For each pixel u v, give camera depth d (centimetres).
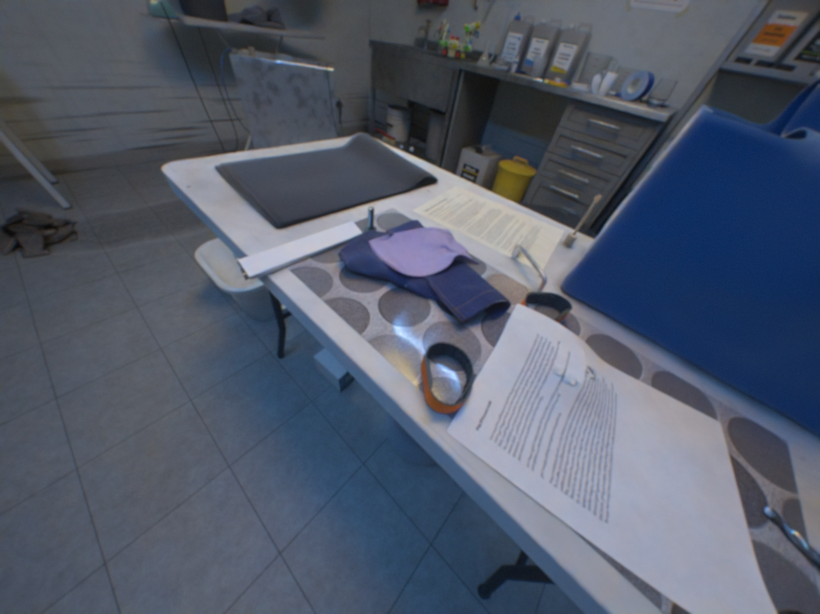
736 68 122.9
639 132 141.5
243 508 75.5
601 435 28.0
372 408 100.1
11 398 85.9
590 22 170.5
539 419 28.3
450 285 39.1
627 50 165.9
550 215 159.7
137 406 89.6
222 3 164.4
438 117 219.3
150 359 101.2
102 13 157.1
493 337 35.6
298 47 237.2
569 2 172.3
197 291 126.8
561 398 29.1
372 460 88.3
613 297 39.8
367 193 58.3
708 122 26.1
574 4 171.3
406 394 28.5
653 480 25.8
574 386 29.3
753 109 145.9
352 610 65.3
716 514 24.5
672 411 31.5
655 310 36.7
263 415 93.2
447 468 26.9
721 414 32.2
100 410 87.2
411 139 267.5
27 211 133.1
